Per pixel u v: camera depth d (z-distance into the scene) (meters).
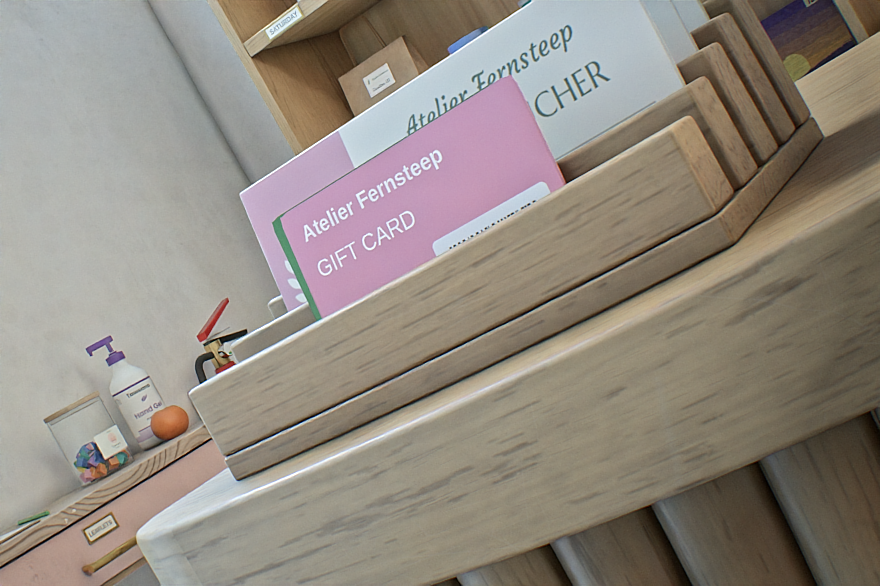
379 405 0.338
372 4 2.579
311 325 0.353
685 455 0.260
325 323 0.342
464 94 0.366
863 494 0.273
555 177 0.320
